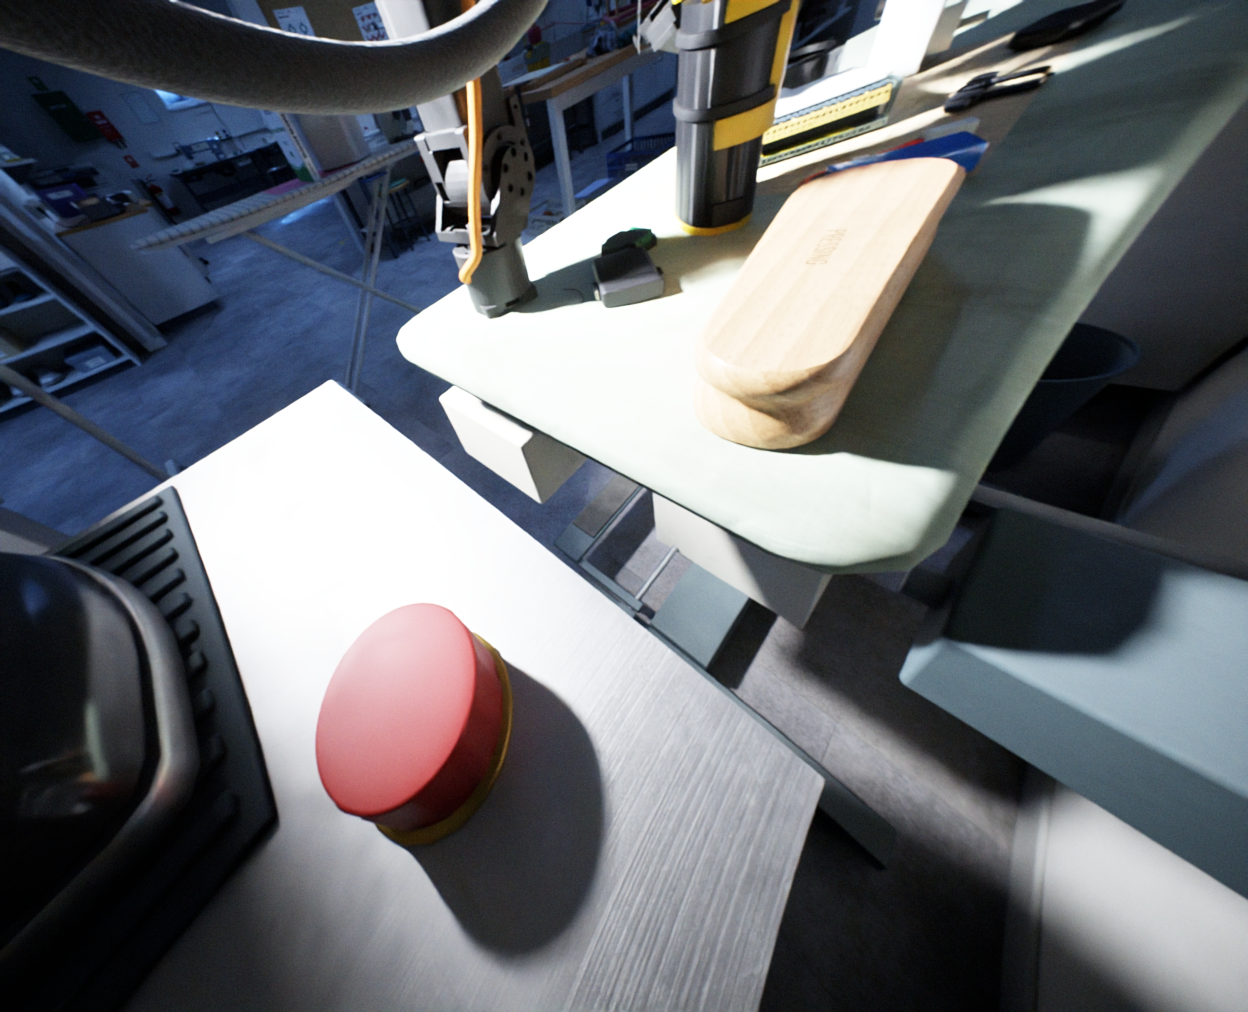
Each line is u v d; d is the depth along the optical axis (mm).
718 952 113
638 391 261
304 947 133
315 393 367
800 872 714
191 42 106
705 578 937
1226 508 686
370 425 310
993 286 251
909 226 232
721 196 367
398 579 207
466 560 205
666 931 117
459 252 364
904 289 257
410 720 130
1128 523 876
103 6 97
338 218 5403
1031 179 316
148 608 214
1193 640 175
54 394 2986
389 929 129
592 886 124
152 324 3578
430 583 201
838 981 658
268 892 142
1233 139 836
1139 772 170
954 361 221
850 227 247
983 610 188
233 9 2939
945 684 201
